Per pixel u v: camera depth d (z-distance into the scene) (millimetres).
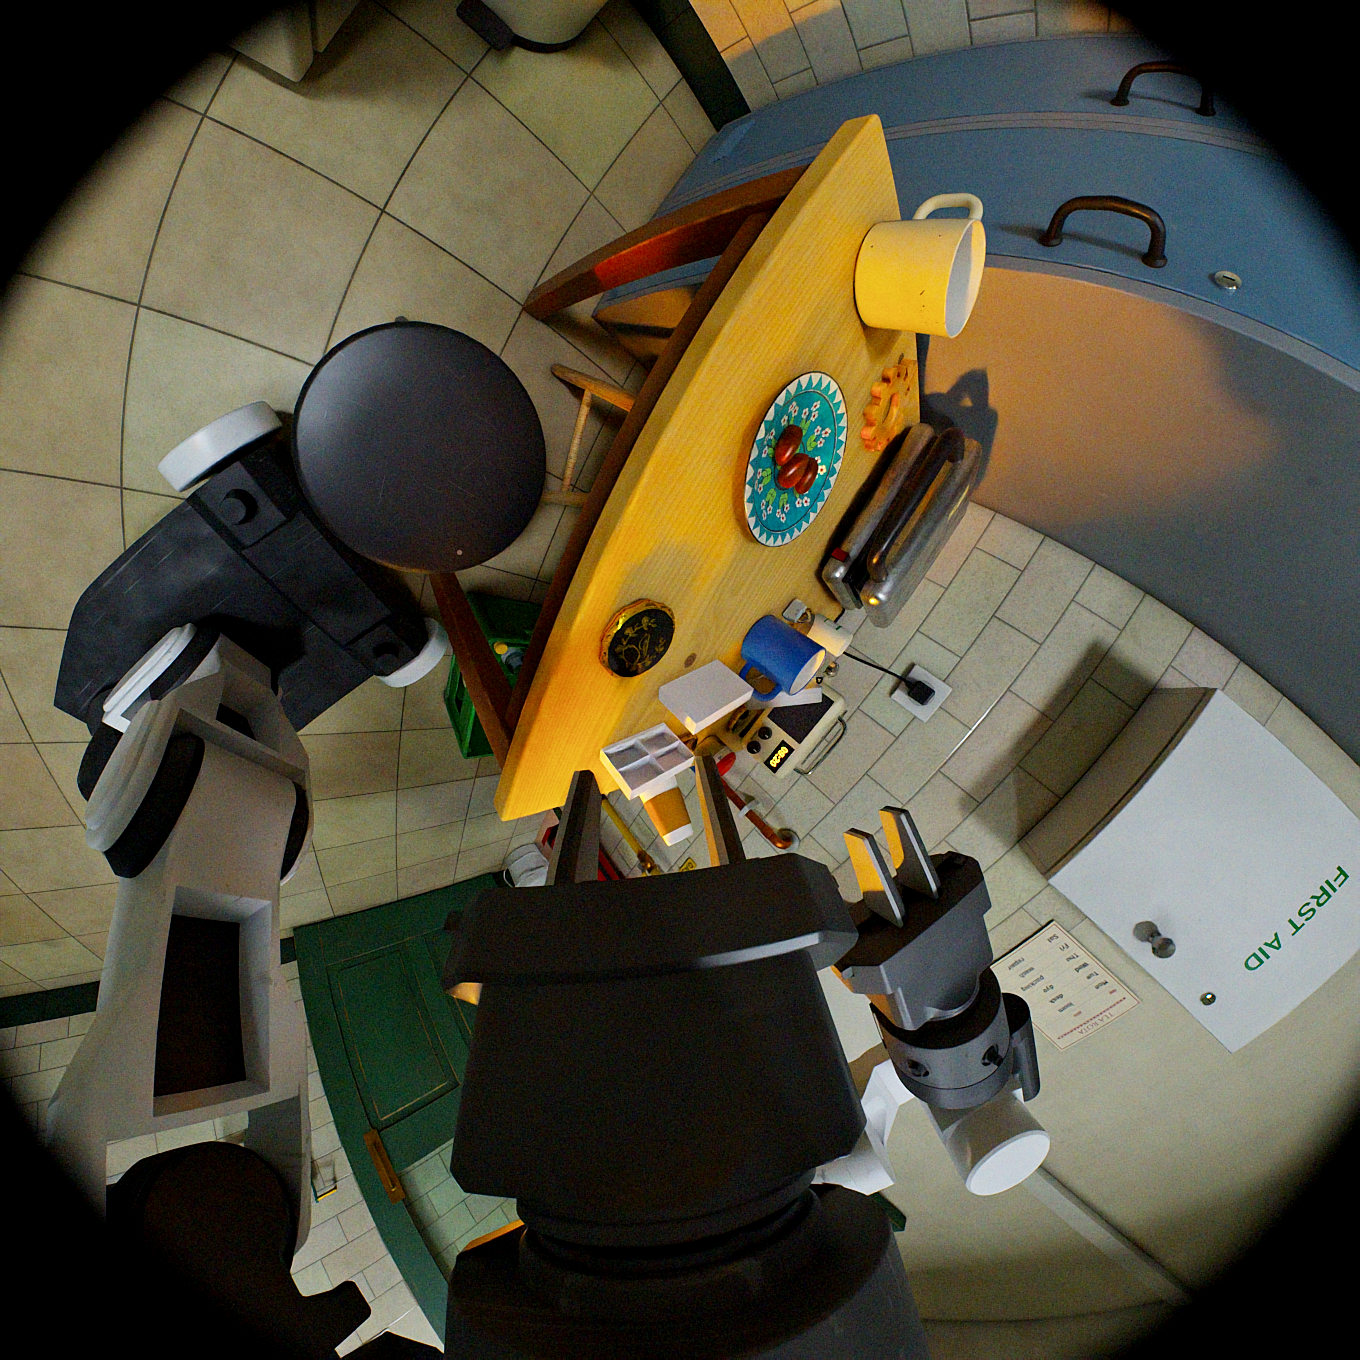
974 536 510
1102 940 344
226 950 144
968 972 145
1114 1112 239
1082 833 326
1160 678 328
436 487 320
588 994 59
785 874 79
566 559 297
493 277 409
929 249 128
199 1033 89
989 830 488
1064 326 160
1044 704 445
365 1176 428
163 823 124
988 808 493
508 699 408
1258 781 172
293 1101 109
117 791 102
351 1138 496
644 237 245
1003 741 485
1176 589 281
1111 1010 304
